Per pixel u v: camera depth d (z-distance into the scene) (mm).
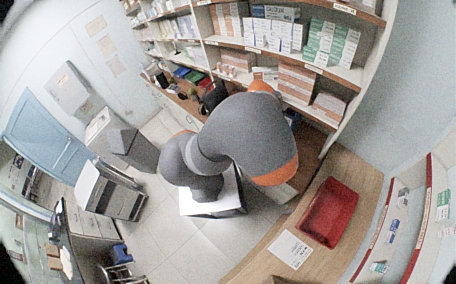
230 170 900
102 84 1499
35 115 612
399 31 192
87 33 921
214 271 1055
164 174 503
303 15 444
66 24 574
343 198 603
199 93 1270
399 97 347
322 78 613
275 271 474
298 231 578
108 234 1066
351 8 198
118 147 1300
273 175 250
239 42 618
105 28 1096
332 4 229
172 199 1598
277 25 480
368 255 239
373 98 472
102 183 968
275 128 228
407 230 193
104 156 1521
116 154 1365
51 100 853
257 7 477
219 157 328
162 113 2565
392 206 304
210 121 272
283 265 486
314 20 368
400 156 462
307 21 454
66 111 1016
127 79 1806
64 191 1766
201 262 1125
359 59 402
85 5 642
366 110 542
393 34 223
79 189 845
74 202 1598
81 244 651
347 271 363
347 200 578
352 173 679
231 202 781
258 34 515
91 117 1548
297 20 436
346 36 325
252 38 545
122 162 1822
